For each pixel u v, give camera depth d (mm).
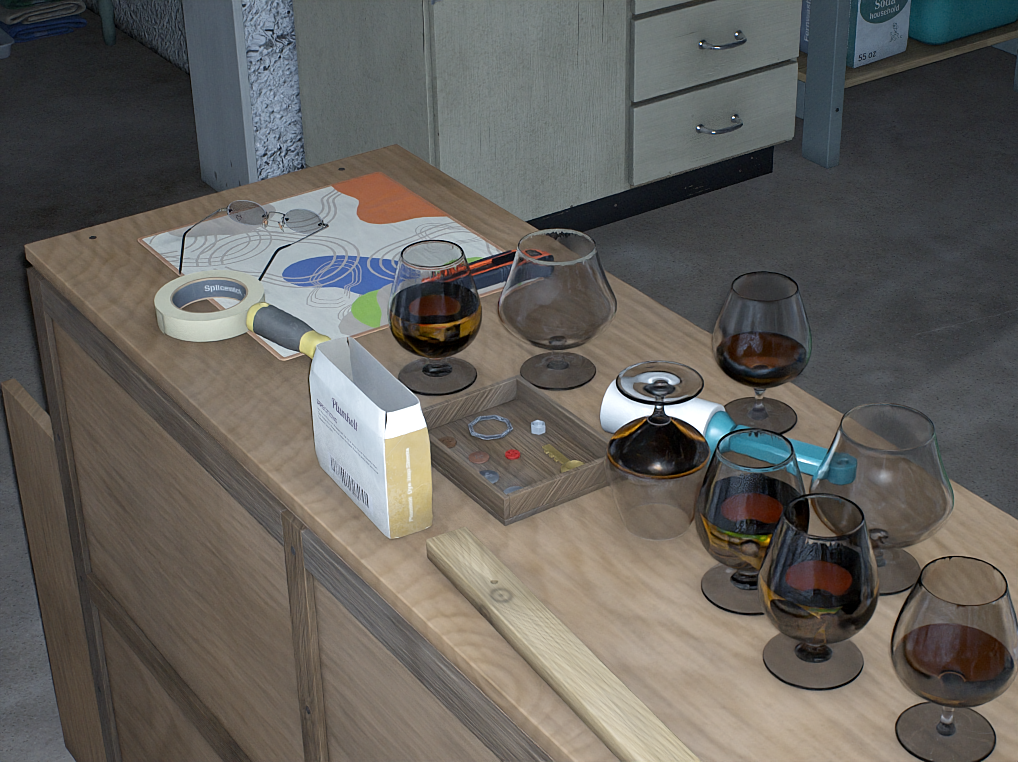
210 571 1932
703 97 4042
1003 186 4271
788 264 3958
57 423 2211
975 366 3573
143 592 2150
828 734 1392
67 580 2414
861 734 1391
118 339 1959
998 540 1600
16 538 3150
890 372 3560
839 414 1782
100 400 2073
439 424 1767
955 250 3997
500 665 1470
